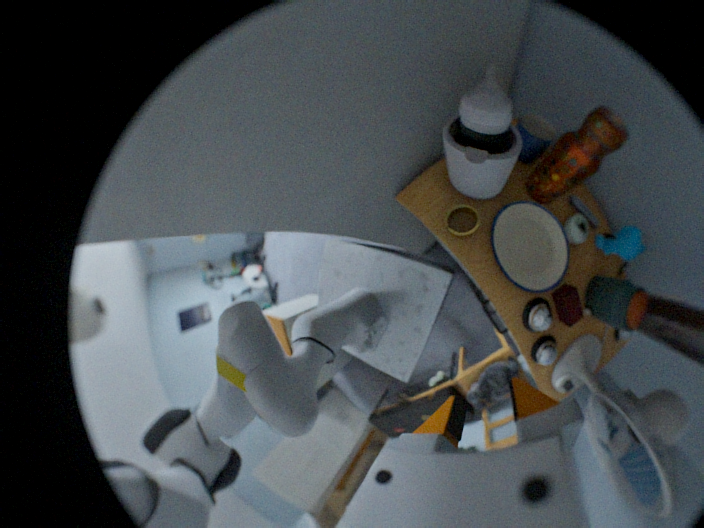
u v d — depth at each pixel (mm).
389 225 463
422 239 849
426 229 735
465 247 278
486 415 874
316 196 169
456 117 73
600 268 169
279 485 522
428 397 979
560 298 211
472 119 55
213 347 804
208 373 613
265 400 113
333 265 432
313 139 69
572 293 190
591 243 162
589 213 127
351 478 2526
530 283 248
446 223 243
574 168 55
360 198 256
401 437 63
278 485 514
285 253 1608
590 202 121
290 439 1075
